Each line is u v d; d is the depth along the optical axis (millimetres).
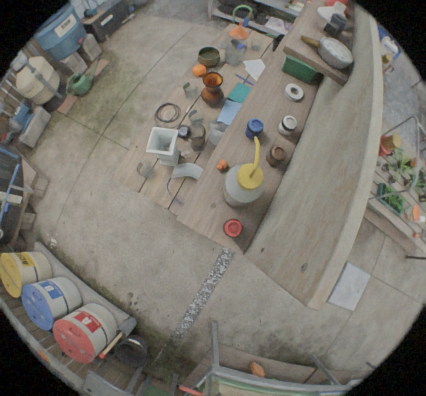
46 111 1905
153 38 2068
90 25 1692
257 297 1676
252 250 441
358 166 175
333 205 197
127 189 1797
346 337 1587
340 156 229
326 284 151
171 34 2077
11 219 1318
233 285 1691
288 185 429
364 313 1625
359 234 1756
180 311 1651
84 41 1656
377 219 1608
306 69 508
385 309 1619
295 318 1641
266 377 1341
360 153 179
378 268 1700
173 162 913
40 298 1052
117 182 1805
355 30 311
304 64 494
